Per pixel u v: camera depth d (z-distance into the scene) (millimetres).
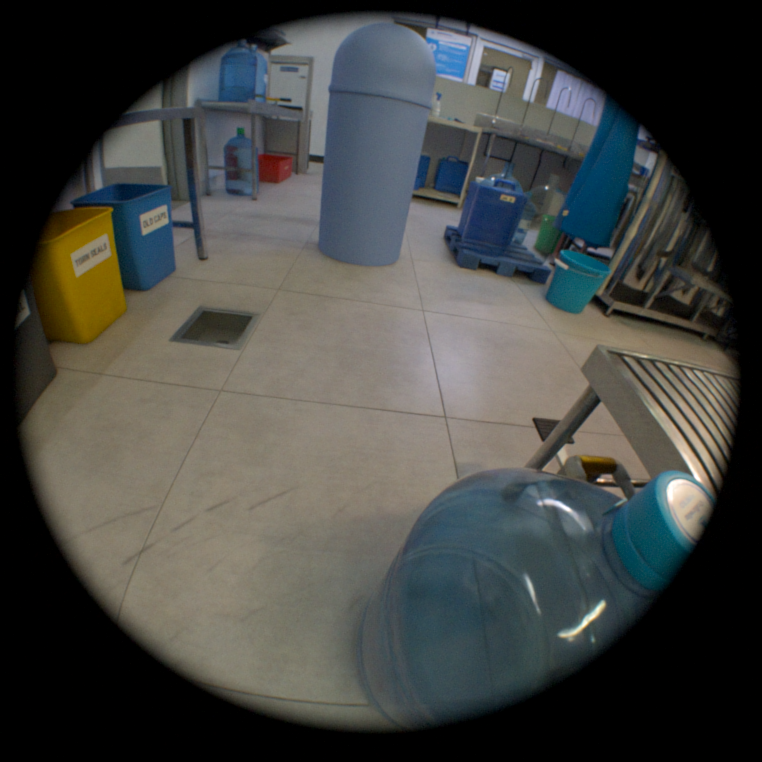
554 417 924
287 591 487
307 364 933
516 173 3499
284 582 497
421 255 1852
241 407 769
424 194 3203
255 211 2071
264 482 630
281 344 987
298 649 425
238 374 855
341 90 1143
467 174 3060
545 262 2226
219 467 637
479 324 1298
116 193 1076
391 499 647
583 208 1818
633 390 376
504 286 1685
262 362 909
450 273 1698
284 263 1463
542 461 580
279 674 393
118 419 676
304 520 585
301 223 1988
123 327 929
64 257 671
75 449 595
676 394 394
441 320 1272
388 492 658
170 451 643
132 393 741
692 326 1636
